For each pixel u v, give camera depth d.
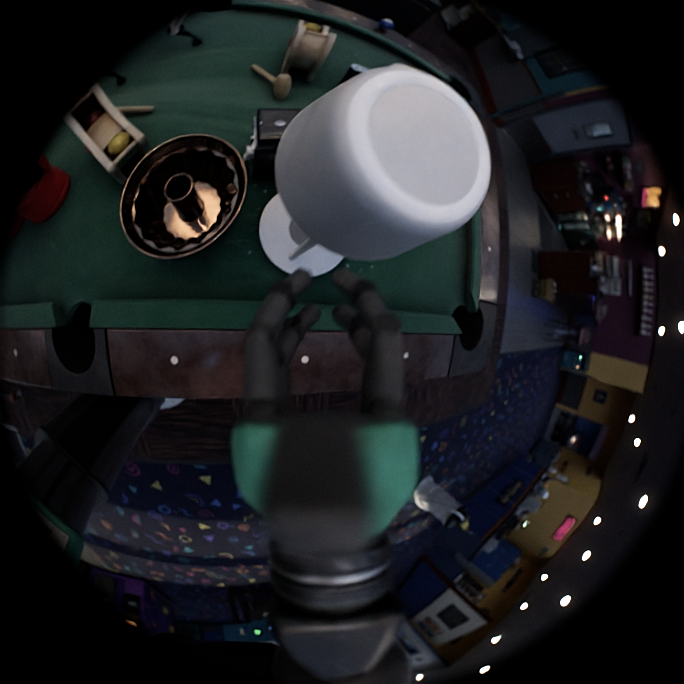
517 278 2.300
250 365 0.107
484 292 0.650
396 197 0.115
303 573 0.054
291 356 0.163
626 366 2.698
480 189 0.125
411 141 0.101
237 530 1.219
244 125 0.304
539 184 2.319
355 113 0.085
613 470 2.352
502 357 2.367
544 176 2.185
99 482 0.257
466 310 0.714
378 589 0.052
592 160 1.366
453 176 0.118
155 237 0.260
